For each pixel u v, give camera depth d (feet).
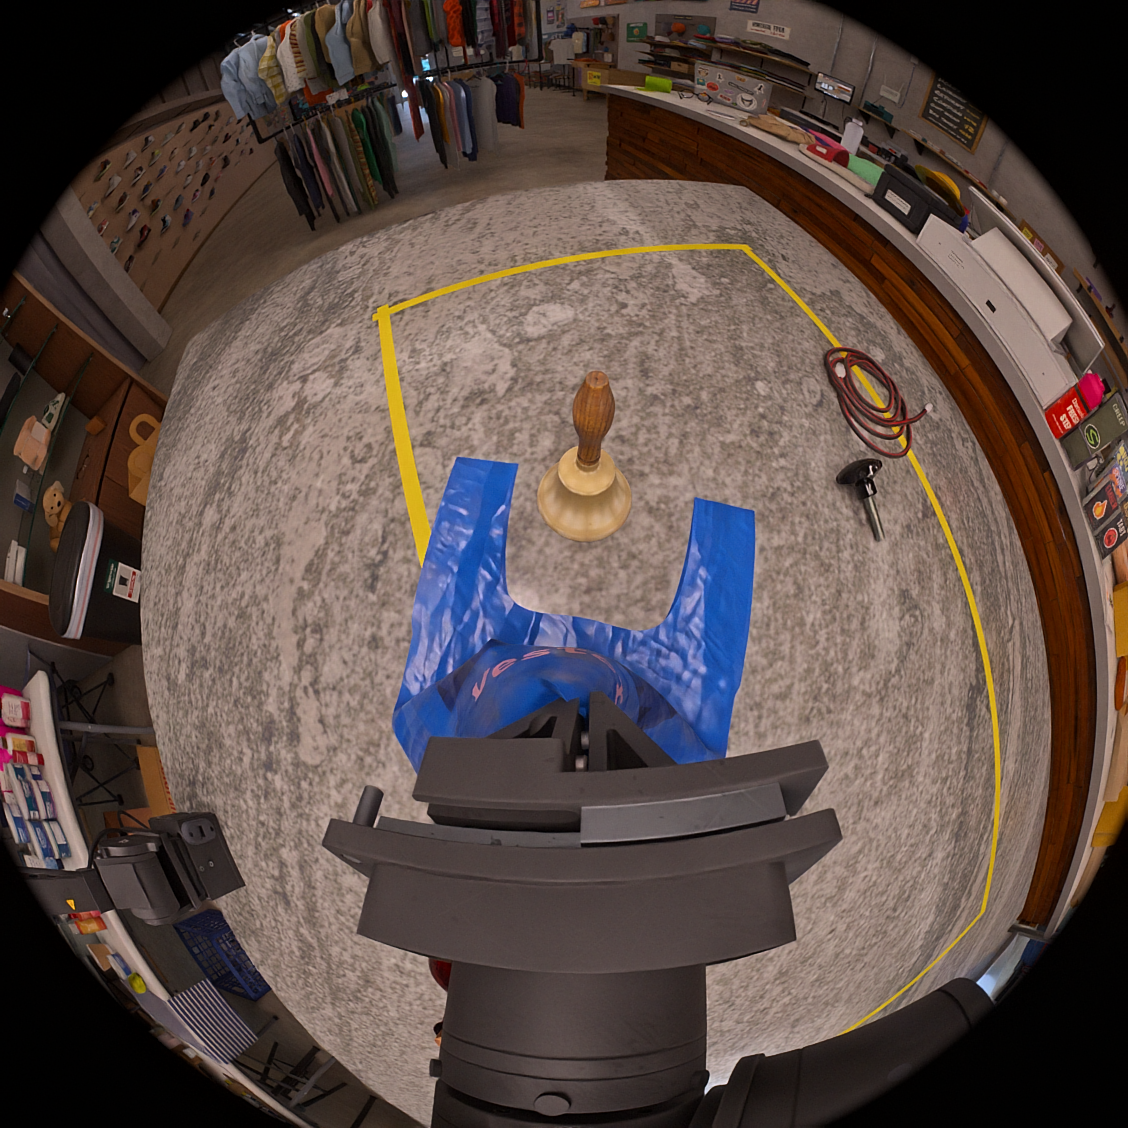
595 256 1.537
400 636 1.099
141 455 2.828
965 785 0.854
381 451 1.262
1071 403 0.577
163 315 6.163
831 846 0.174
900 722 0.971
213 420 1.373
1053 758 0.845
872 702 1.000
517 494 1.204
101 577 2.122
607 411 0.747
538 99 10.597
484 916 0.174
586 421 0.767
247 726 1.018
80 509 1.849
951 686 0.983
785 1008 0.642
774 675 1.044
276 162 12.234
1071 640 0.856
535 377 1.323
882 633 1.058
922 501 1.184
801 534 1.155
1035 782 0.740
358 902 0.862
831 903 0.803
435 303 1.465
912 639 1.045
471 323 1.415
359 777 0.988
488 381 1.325
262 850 0.891
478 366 1.346
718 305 1.439
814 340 1.399
